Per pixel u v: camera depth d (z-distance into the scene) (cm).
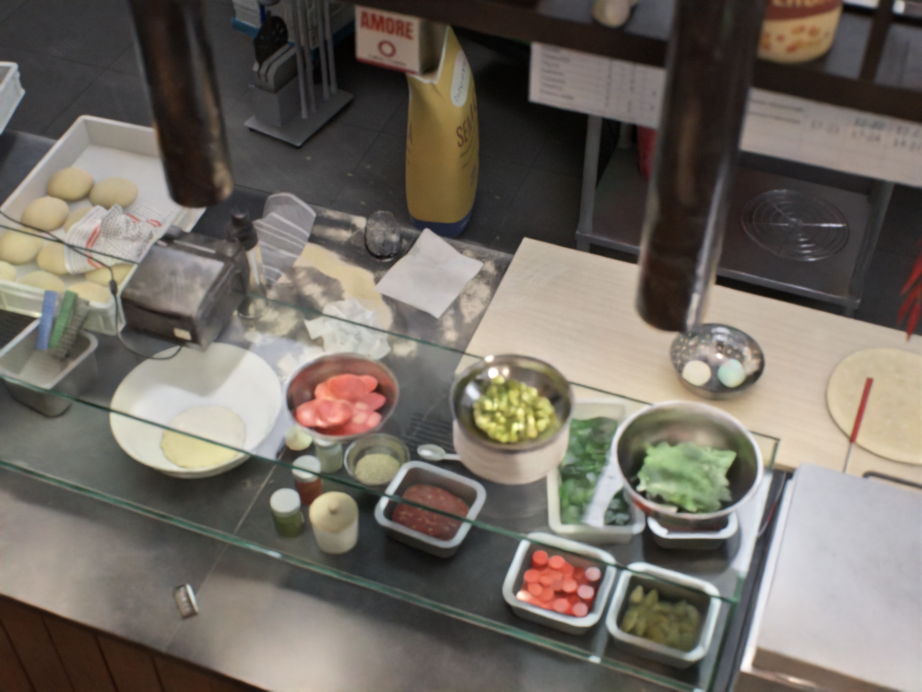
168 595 228.8
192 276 225.4
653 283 161.0
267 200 299.2
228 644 221.8
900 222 442.3
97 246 285.4
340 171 461.5
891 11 146.9
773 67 157.3
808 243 393.7
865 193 453.3
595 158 375.9
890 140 178.5
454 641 222.3
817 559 201.1
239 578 231.4
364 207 447.3
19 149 320.2
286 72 466.7
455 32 478.5
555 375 211.0
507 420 206.2
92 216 292.4
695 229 152.6
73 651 249.7
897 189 455.0
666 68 141.8
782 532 211.6
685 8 133.7
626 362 266.3
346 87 498.2
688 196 149.2
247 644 221.8
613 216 402.5
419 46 411.1
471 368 211.5
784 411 256.8
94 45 519.1
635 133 449.7
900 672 187.1
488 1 168.5
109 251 280.9
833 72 155.1
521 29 166.9
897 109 155.0
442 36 414.5
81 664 252.8
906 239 436.0
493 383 210.5
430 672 218.1
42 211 294.3
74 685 262.1
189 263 227.3
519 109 488.2
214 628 224.1
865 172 183.6
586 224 393.9
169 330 225.6
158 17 160.2
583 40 164.6
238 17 500.8
